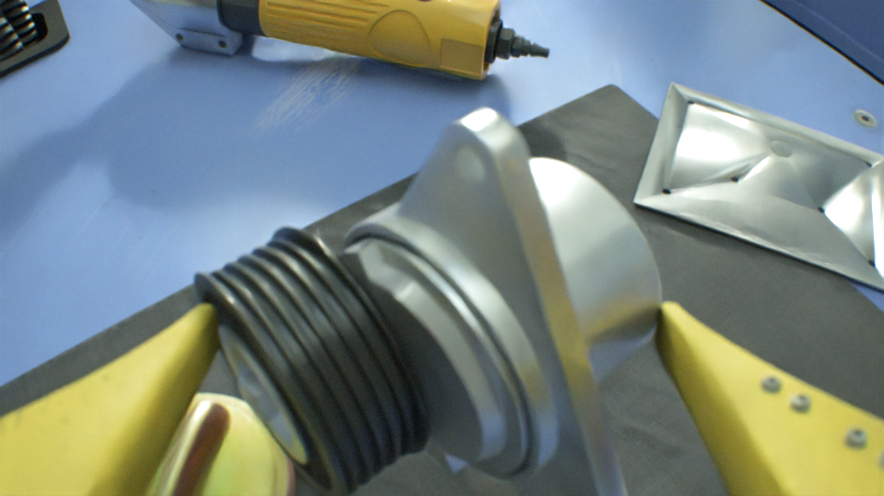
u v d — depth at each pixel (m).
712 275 0.251
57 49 0.364
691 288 0.247
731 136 0.298
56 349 0.235
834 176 0.282
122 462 0.089
